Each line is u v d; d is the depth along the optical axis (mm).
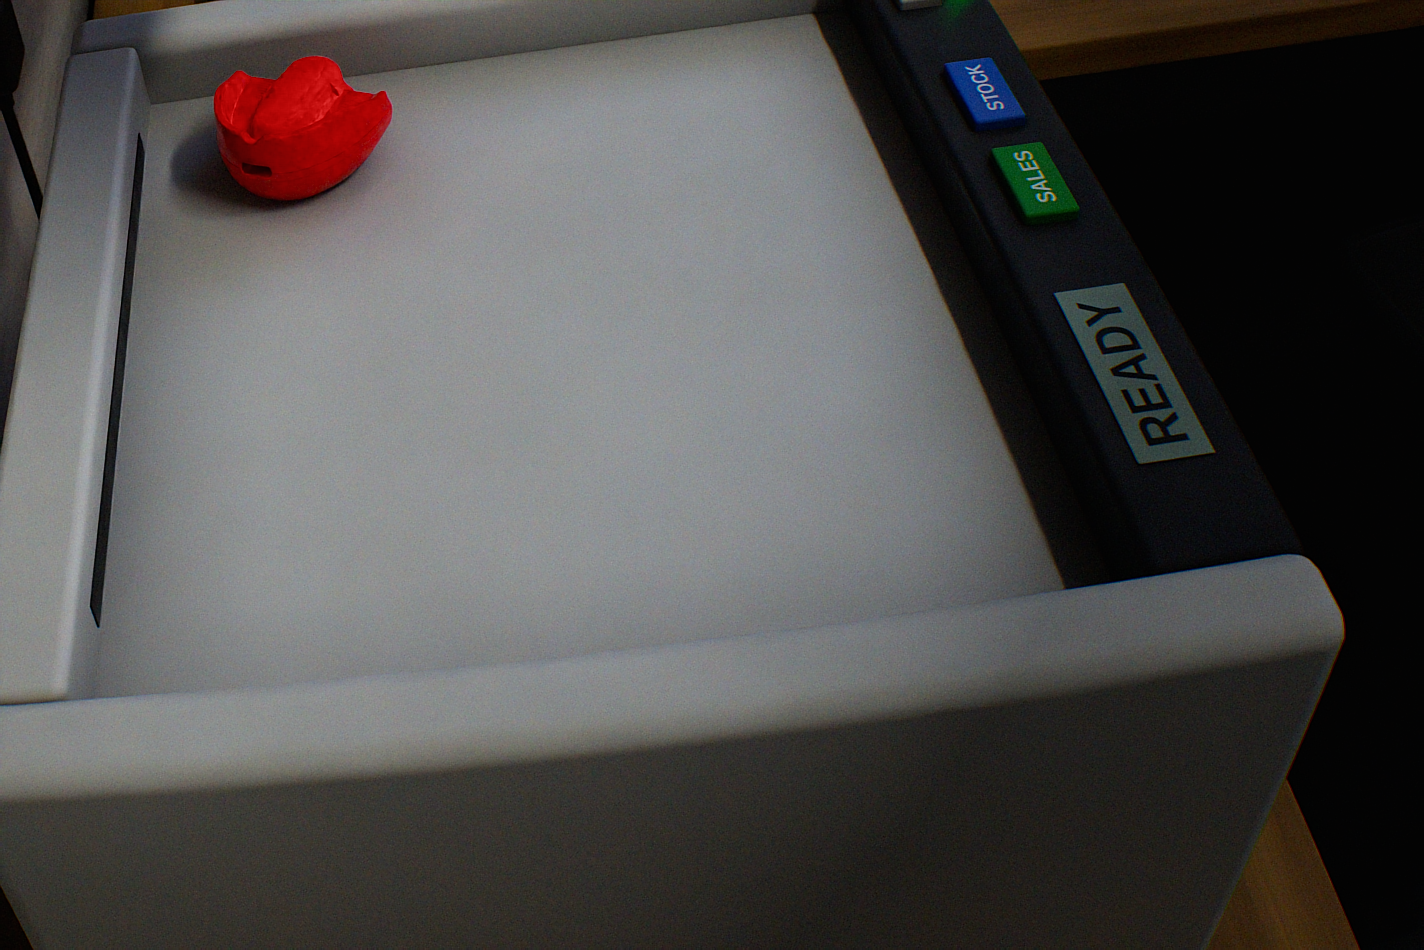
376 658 466
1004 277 495
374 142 634
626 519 485
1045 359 465
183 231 638
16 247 917
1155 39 912
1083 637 384
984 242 512
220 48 692
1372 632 1319
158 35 697
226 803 421
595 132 632
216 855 436
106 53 693
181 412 562
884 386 501
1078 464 444
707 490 486
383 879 439
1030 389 481
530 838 424
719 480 488
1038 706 384
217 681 472
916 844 421
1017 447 470
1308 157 1752
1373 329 1062
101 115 658
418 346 562
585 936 454
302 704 425
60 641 459
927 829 416
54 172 635
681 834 421
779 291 544
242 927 459
